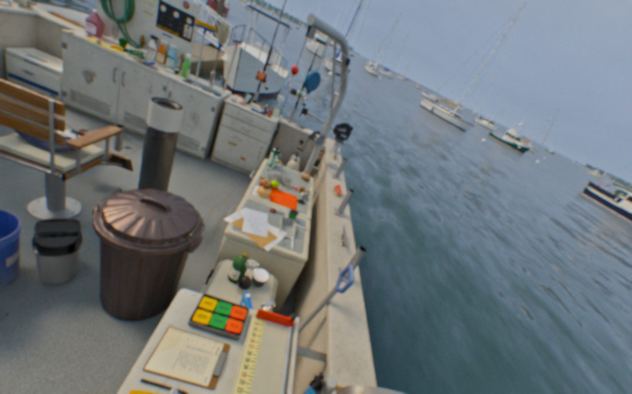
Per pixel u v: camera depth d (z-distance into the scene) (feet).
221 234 8.803
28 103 5.219
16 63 10.470
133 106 10.945
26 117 5.268
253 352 3.383
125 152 10.238
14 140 5.857
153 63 10.747
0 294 5.089
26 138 5.893
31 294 5.293
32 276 5.555
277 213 7.329
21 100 5.128
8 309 4.957
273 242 6.279
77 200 7.548
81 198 7.660
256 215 6.849
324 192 9.396
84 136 5.872
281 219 6.836
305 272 7.667
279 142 13.428
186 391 2.833
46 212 6.814
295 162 11.940
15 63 10.471
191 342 3.224
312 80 7.980
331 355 3.945
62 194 6.844
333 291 4.624
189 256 7.576
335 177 9.732
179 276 5.882
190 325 3.357
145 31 11.042
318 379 2.969
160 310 5.903
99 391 4.568
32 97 5.094
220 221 9.294
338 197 8.496
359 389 2.588
